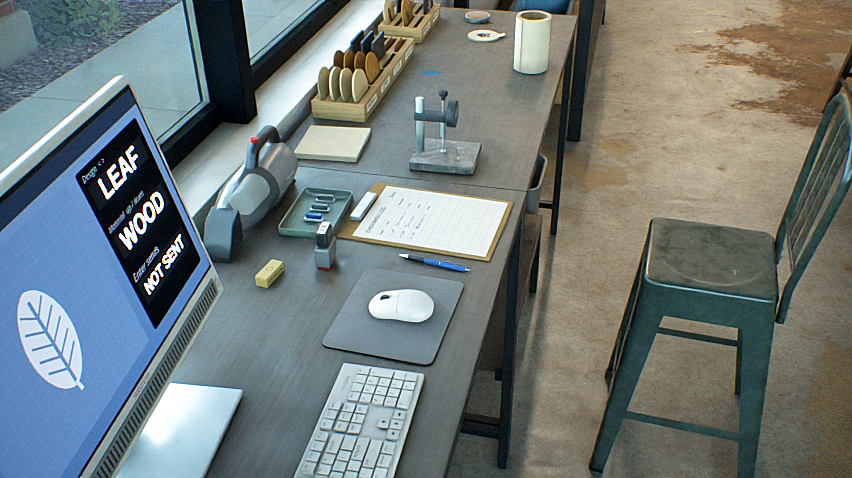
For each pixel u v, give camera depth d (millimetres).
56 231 965
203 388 1243
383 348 1326
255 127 1932
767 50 4778
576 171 3589
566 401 2414
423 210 1682
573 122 3777
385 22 2526
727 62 4631
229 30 1819
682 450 2251
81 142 1030
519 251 1807
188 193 1675
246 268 1527
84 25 5179
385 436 1155
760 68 4549
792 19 5228
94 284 1020
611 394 2074
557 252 3065
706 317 1891
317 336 1360
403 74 2311
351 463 1108
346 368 1274
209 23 1822
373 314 1383
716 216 3261
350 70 2093
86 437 971
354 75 2032
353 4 2709
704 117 4030
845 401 2397
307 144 1924
